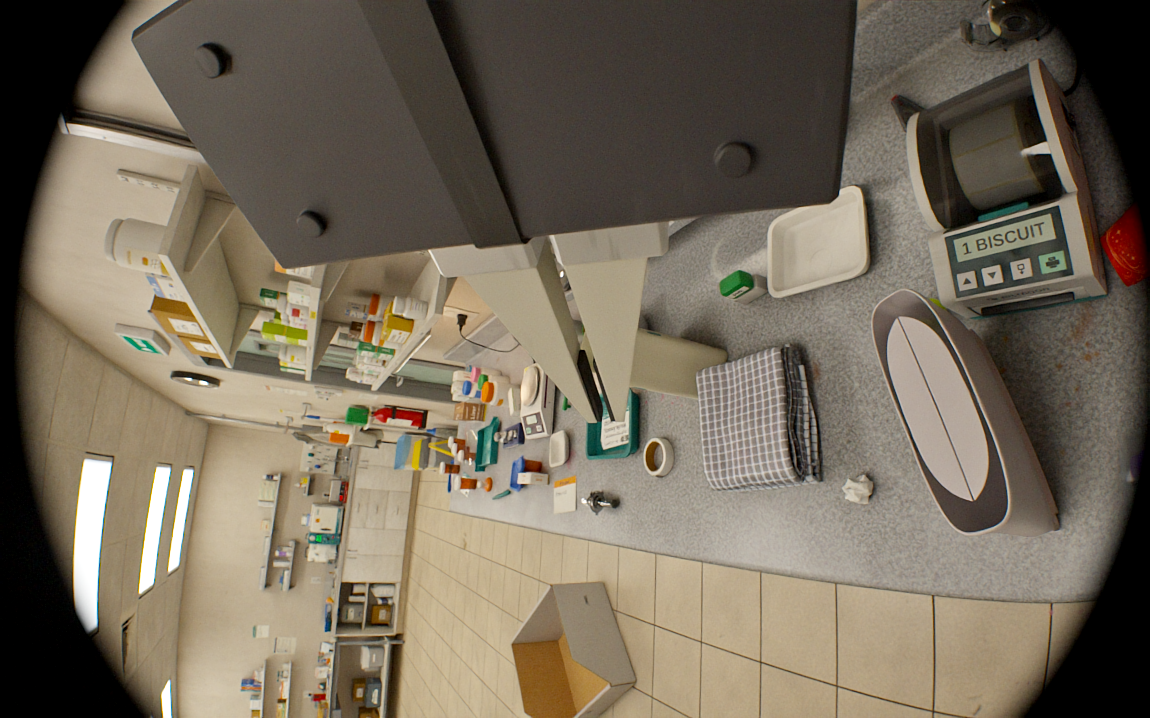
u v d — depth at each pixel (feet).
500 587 11.877
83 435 7.758
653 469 2.861
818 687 4.580
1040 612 3.104
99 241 3.841
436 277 3.537
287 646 19.047
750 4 0.213
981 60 1.604
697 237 2.945
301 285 3.449
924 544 1.553
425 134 0.275
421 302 3.611
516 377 5.174
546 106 0.262
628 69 0.243
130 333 6.303
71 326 6.532
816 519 1.939
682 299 2.964
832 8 0.208
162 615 14.555
